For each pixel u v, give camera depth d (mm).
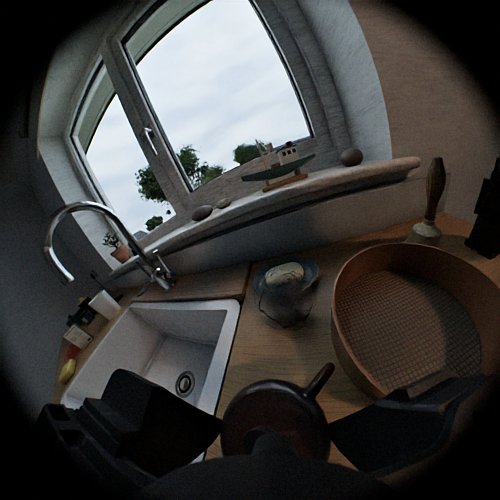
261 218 301
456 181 125
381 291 137
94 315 520
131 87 218
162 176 418
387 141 158
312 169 348
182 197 480
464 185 118
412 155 147
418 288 105
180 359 377
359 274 169
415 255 113
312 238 275
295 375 108
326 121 265
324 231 261
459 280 61
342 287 162
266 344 153
